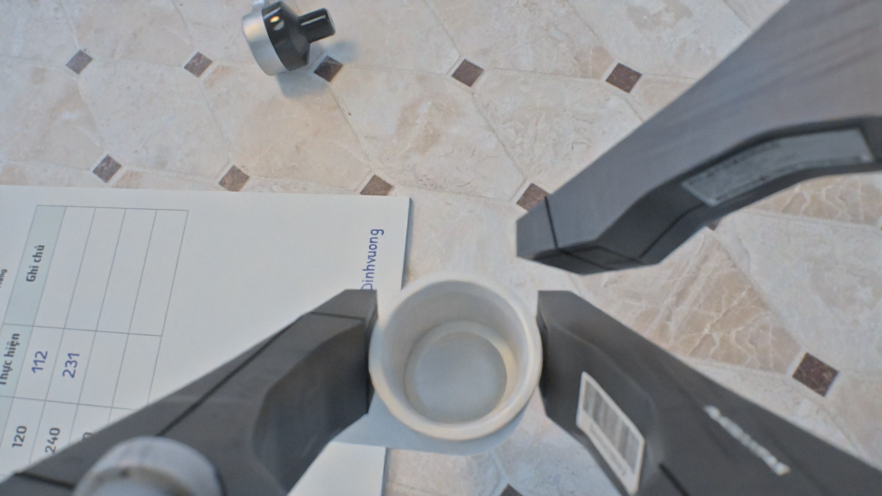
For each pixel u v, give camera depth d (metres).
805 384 0.233
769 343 0.240
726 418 0.080
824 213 0.251
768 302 0.244
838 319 0.238
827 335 0.237
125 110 0.328
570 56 0.293
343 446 0.249
